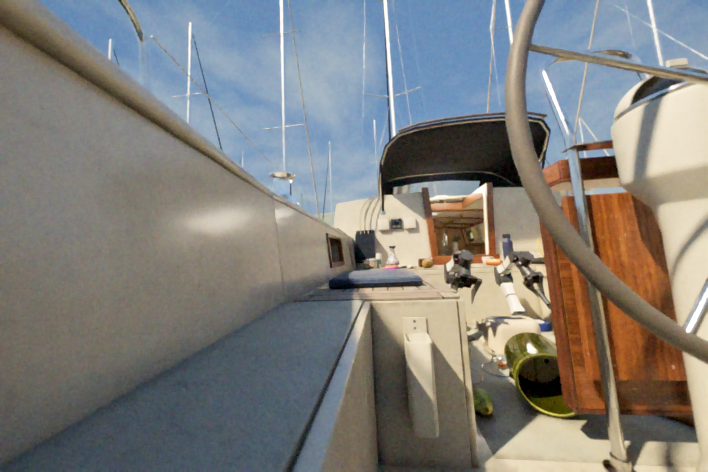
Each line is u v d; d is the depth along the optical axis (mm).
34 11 178
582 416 729
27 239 172
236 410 188
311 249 1004
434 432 520
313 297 713
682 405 587
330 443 160
